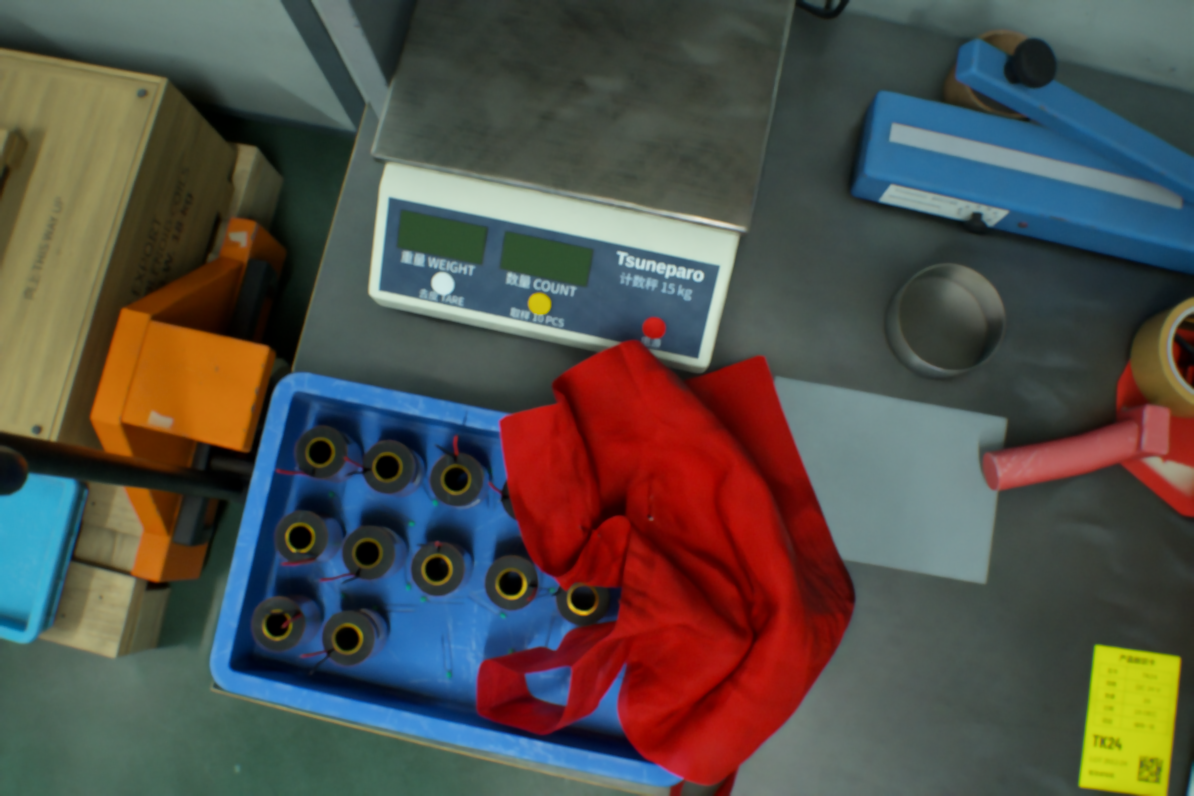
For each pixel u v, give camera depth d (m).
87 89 1.257
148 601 1.496
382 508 0.812
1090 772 0.786
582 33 0.765
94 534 1.471
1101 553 0.816
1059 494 0.825
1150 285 0.854
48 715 1.543
